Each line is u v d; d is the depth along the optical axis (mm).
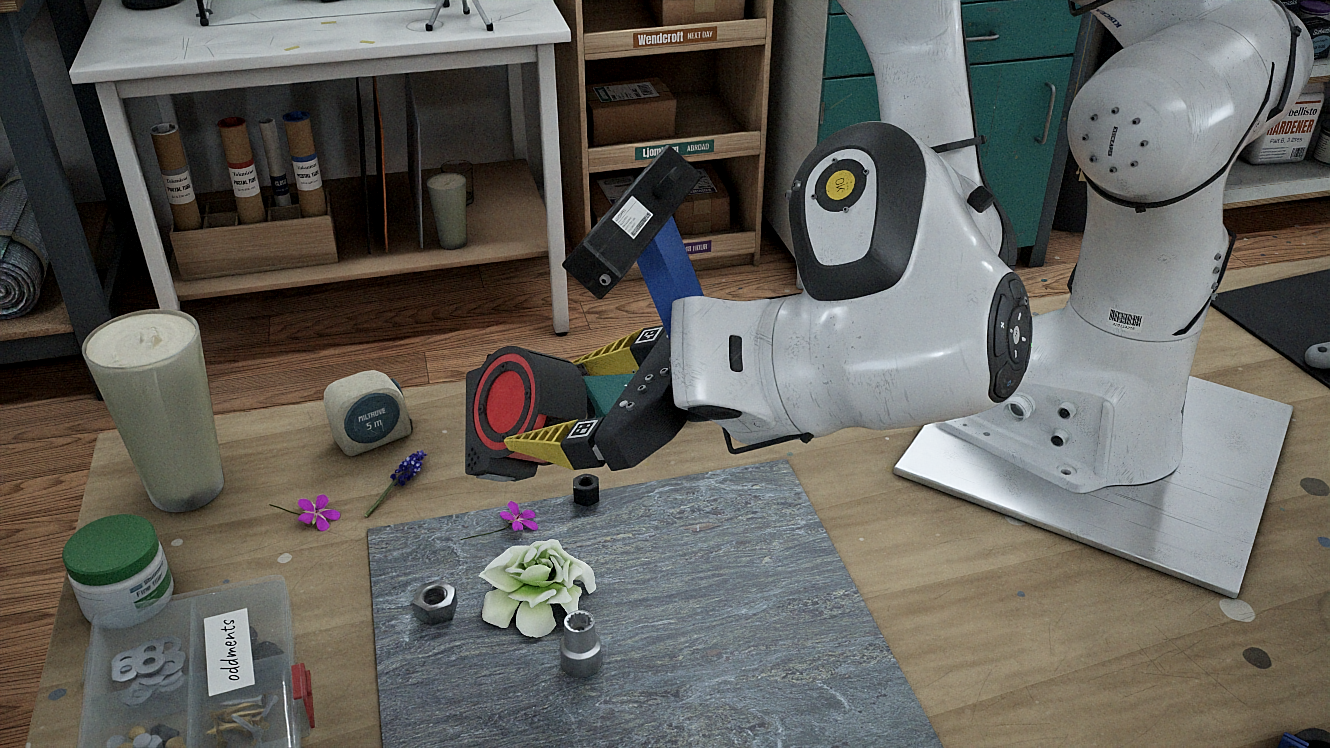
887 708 827
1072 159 3101
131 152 2297
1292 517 996
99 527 897
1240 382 1161
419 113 3065
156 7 2452
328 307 2908
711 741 804
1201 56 808
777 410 676
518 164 3086
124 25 2369
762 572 939
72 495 2320
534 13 2432
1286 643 880
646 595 918
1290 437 1088
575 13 2579
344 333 2809
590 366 837
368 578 936
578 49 2621
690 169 723
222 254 2568
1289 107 893
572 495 1017
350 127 3040
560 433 751
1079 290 980
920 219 641
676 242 697
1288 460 1060
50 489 2335
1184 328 945
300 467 1052
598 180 3094
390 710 826
